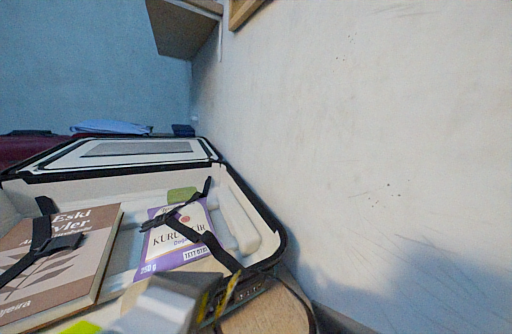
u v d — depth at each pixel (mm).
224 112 556
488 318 98
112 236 276
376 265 158
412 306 134
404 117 127
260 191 372
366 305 171
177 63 1348
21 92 1005
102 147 507
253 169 393
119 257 270
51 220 270
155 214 321
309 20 198
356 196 169
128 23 1112
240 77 404
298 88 228
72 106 1148
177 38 692
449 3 99
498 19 85
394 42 127
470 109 97
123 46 1148
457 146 104
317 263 231
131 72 1230
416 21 114
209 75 694
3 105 990
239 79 411
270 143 311
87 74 1119
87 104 1183
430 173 117
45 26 946
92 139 571
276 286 262
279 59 259
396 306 145
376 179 150
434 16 106
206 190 488
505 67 85
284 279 275
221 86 555
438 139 111
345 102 169
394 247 143
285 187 282
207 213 352
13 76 964
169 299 63
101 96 1203
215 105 656
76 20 994
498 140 89
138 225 334
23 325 160
